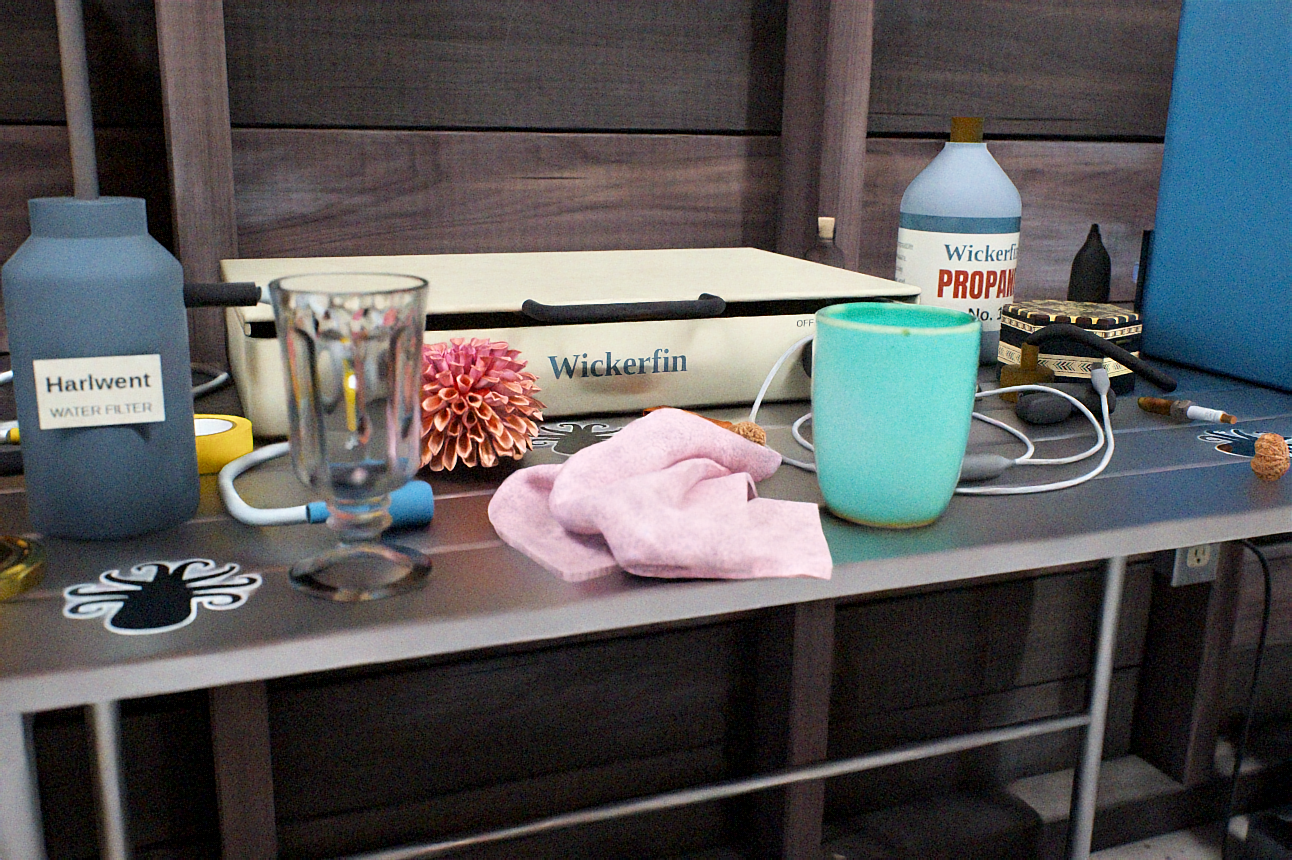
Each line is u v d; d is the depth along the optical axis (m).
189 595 0.487
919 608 1.511
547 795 1.375
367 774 1.287
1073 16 1.384
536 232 1.213
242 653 0.446
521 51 1.164
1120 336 0.872
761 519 0.553
